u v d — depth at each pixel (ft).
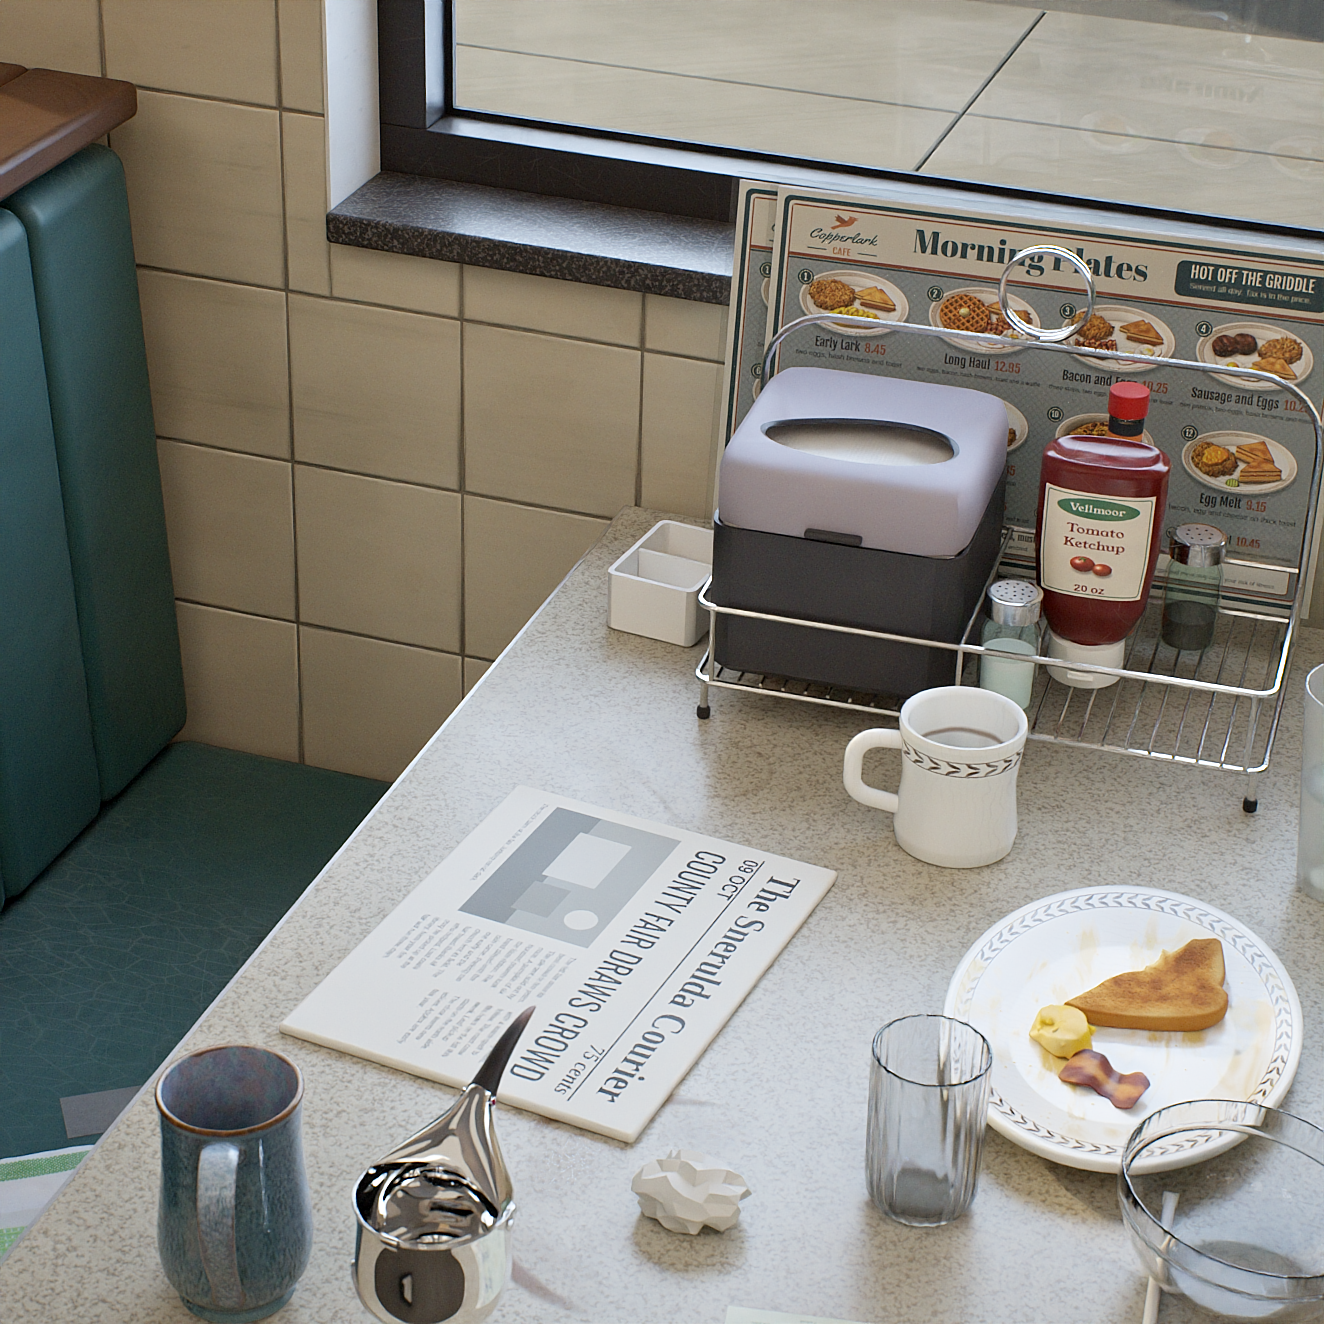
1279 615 7.695
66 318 7.869
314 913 6.369
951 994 6.040
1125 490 6.778
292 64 7.942
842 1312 5.332
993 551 7.203
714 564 6.950
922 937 6.348
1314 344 7.122
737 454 6.833
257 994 6.112
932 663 6.882
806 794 6.833
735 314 7.496
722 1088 5.880
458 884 6.436
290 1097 5.224
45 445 7.848
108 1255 5.417
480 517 8.368
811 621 6.900
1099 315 7.239
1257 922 6.433
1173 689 7.298
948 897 6.483
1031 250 6.961
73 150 7.726
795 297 7.431
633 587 7.397
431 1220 4.991
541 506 8.293
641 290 7.832
